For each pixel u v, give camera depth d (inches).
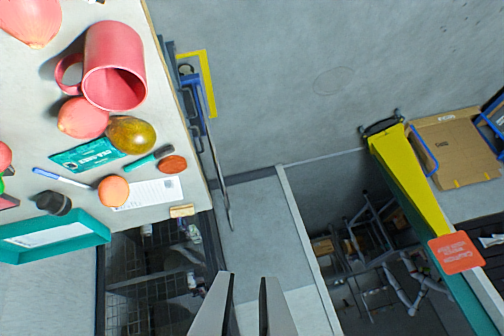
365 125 100.05
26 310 38.77
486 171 101.59
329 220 192.21
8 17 11.69
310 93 78.67
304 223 183.48
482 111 112.80
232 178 105.98
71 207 28.00
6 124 19.52
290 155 104.97
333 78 75.79
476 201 98.70
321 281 86.79
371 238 196.48
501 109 102.84
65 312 46.59
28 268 40.76
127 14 15.39
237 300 85.38
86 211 32.17
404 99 92.29
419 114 102.76
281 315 4.19
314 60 68.81
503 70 92.19
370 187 156.49
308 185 132.69
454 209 97.48
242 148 93.40
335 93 81.26
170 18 51.70
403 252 145.73
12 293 37.13
